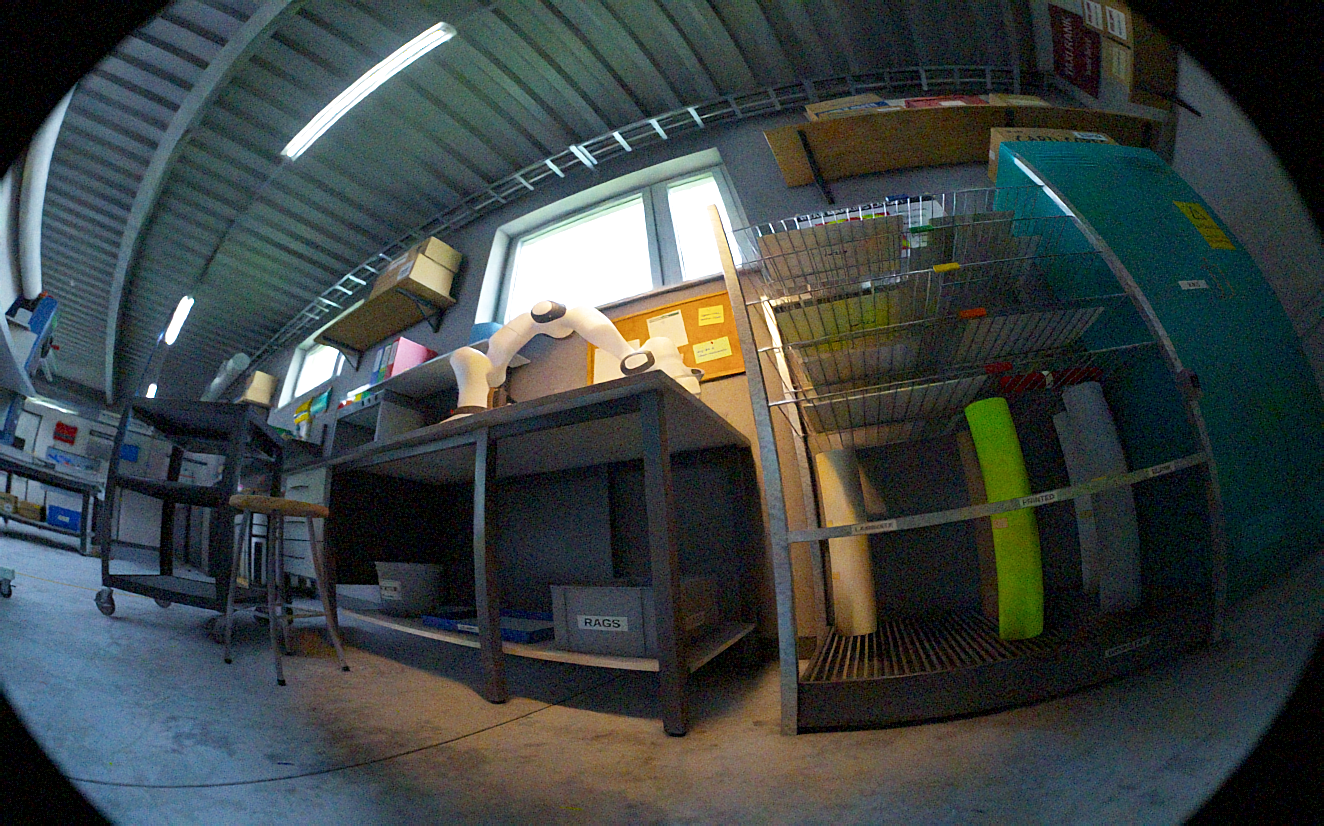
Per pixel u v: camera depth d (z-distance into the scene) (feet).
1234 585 1.028
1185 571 1.705
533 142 8.220
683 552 4.901
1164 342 1.579
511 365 6.941
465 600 6.060
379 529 5.399
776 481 2.663
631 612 3.013
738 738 2.129
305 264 11.070
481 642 3.080
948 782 1.045
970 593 3.423
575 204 8.451
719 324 5.552
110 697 0.721
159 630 2.470
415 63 5.044
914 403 2.991
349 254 11.179
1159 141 2.051
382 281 8.135
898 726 1.857
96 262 5.975
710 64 6.066
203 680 1.775
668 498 2.848
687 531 4.960
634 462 5.250
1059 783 0.634
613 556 4.994
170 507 4.173
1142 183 1.939
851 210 5.229
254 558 7.084
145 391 17.046
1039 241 2.533
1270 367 1.048
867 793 1.171
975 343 2.878
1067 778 0.636
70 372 11.407
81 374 12.167
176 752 0.677
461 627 3.723
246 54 2.553
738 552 4.375
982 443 2.530
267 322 13.849
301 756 1.269
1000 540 2.297
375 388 7.335
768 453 2.739
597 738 2.241
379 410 6.078
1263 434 1.112
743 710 2.654
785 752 1.824
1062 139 2.673
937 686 1.836
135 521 11.394
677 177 7.625
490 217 9.374
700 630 3.460
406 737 1.926
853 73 4.997
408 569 4.560
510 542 5.991
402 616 4.376
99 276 6.845
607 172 7.958
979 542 3.070
